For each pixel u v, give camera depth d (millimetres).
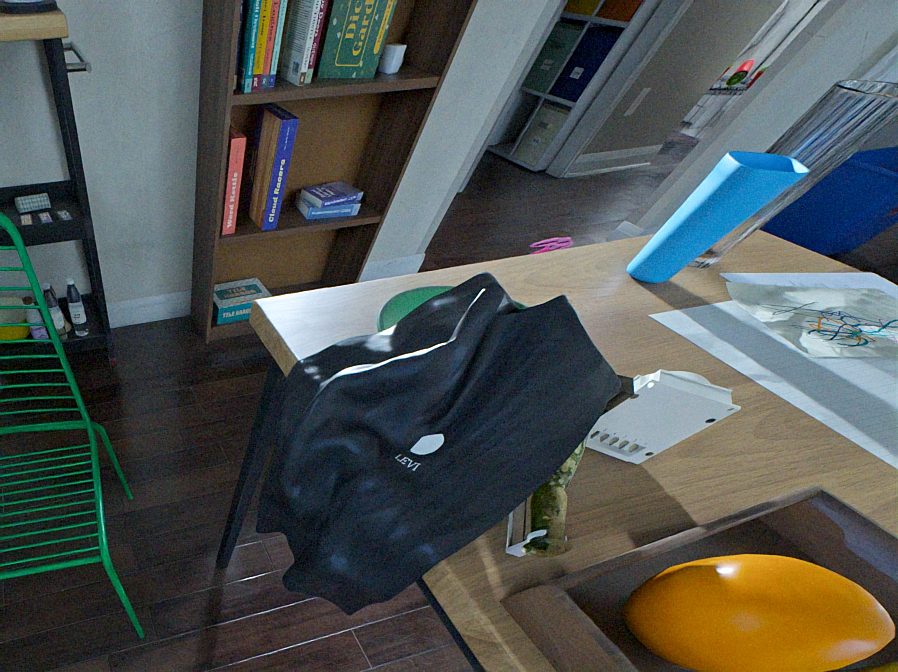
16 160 1160
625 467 289
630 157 2583
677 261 401
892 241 2052
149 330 1701
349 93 1045
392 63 1070
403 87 1065
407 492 274
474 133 1428
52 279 1481
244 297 1575
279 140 1109
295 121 1080
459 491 261
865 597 159
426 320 311
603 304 406
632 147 2537
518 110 2704
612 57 2165
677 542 216
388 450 297
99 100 1097
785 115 1591
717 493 276
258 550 1115
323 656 955
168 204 1366
